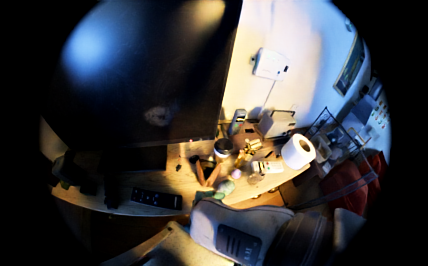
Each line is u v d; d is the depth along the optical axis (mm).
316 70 415
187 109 269
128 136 276
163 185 307
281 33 260
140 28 98
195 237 78
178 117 281
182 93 230
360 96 878
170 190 299
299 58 355
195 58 176
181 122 297
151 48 135
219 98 267
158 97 219
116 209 202
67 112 118
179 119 287
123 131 255
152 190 285
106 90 153
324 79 478
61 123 119
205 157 408
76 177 165
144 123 261
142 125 264
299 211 647
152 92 205
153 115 252
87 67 93
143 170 314
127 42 107
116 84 156
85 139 211
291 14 183
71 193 140
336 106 869
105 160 292
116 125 231
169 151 402
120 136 264
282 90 509
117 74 143
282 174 387
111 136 251
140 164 325
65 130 142
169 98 230
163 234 327
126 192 254
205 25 128
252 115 617
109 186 224
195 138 369
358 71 376
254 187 342
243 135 470
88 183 188
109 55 107
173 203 254
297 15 180
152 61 155
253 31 259
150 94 207
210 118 314
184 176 343
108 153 317
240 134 472
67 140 168
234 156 429
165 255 303
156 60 156
